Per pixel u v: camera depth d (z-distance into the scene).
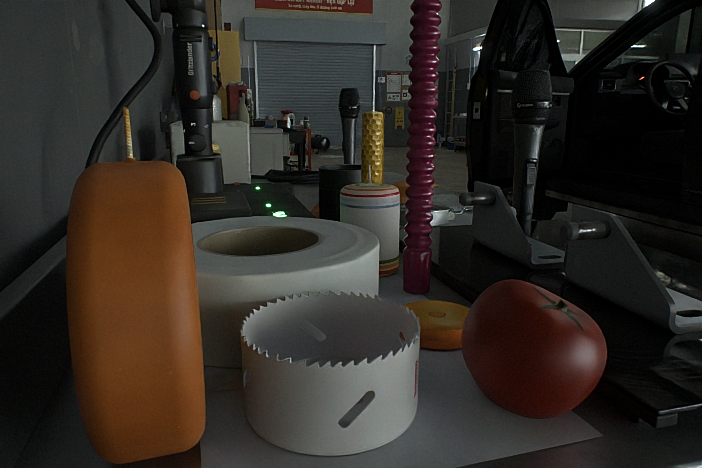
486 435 0.226
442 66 14.220
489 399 0.254
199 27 0.593
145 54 1.027
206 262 0.296
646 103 3.522
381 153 0.493
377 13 13.465
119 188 0.180
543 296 0.237
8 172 0.302
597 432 0.228
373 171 0.492
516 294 0.233
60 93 0.419
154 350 0.164
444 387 0.265
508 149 3.151
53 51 0.406
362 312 0.280
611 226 0.334
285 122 4.676
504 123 2.988
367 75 13.741
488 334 0.225
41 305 0.249
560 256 0.440
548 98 0.596
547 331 0.214
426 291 0.399
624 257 0.325
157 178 0.188
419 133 0.370
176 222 0.176
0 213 0.288
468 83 12.927
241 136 0.845
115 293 0.161
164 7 0.585
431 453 0.214
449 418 0.238
